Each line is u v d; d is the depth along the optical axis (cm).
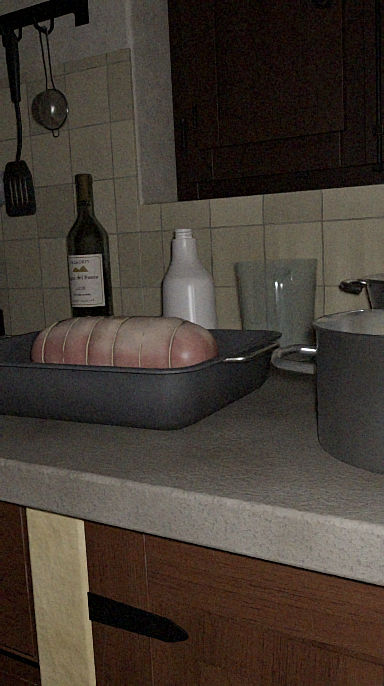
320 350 55.0
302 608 48.5
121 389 64.4
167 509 49.8
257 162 121.4
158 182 128.0
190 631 54.9
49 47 129.2
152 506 50.5
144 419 64.2
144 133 123.8
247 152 122.2
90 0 122.7
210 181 127.9
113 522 52.8
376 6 104.9
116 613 57.9
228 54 120.3
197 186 130.4
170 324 76.9
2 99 136.2
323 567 43.7
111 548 57.4
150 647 56.7
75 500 54.6
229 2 118.8
